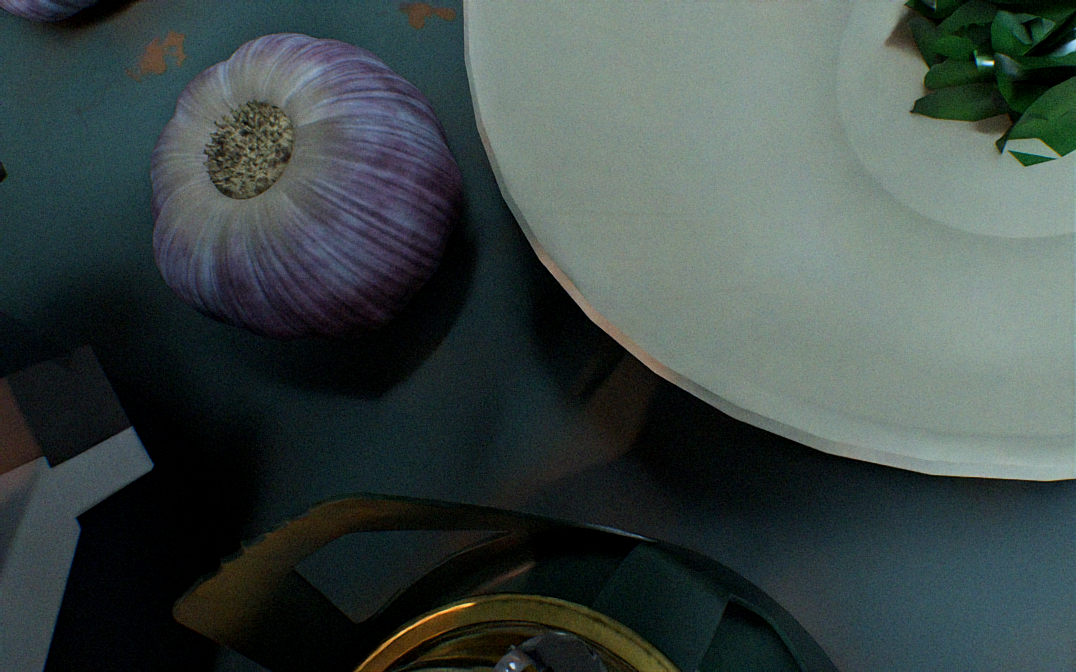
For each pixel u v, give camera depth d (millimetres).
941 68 189
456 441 227
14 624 95
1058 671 173
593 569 207
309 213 189
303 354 248
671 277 165
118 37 300
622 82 188
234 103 202
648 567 170
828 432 135
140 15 299
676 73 194
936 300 173
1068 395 143
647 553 171
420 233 195
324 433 241
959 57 186
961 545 183
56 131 302
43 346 225
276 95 198
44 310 286
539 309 226
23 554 99
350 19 267
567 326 223
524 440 221
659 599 168
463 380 230
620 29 190
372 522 170
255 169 195
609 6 190
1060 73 177
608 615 169
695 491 204
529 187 164
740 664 192
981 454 128
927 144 192
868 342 165
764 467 200
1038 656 174
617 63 188
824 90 200
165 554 224
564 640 151
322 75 196
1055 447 126
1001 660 177
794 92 199
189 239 199
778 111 197
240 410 252
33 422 108
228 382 255
